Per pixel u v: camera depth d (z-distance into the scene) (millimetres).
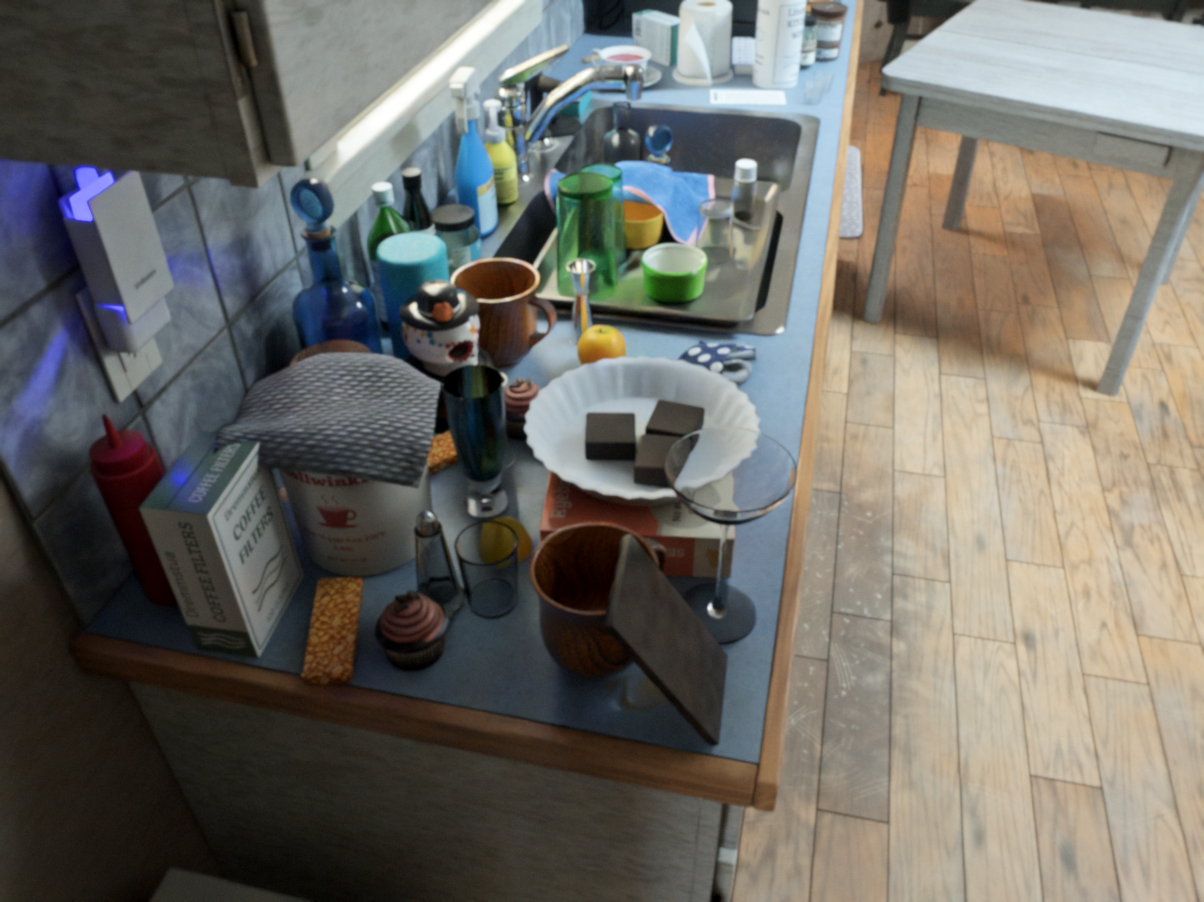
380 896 1175
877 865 1687
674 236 1485
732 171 1992
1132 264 3334
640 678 870
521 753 839
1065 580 2201
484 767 942
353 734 960
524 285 1245
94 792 975
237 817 1133
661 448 987
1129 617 2114
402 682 869
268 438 857
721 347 1239
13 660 845
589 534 867
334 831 1098
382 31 654
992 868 1680
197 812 1150
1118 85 2488
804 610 2142
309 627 920
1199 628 2087
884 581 2206
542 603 815
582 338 1219
